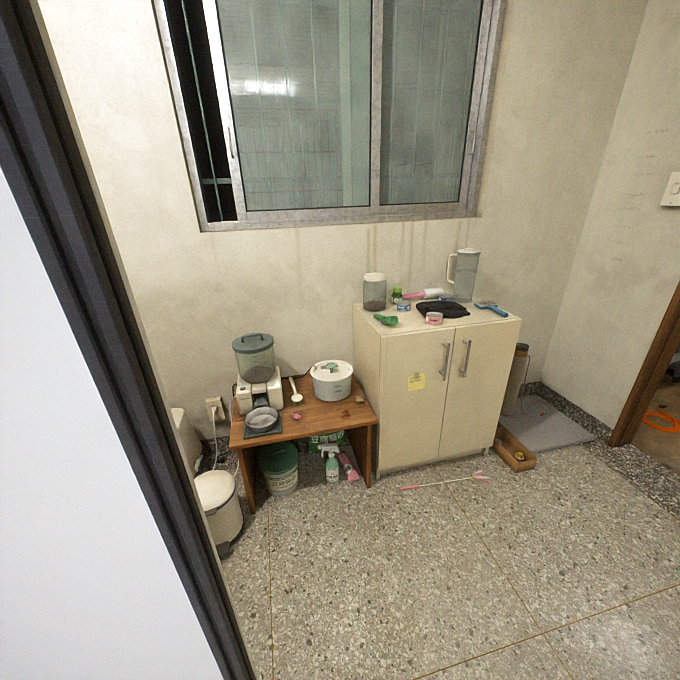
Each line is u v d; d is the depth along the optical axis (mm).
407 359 1256
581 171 1546
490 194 1489
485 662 934
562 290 1827
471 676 908
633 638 972
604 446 1689
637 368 1513
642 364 1484
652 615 1022
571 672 908
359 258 1472
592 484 1477
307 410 1377
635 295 1482
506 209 1539
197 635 296
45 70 116
